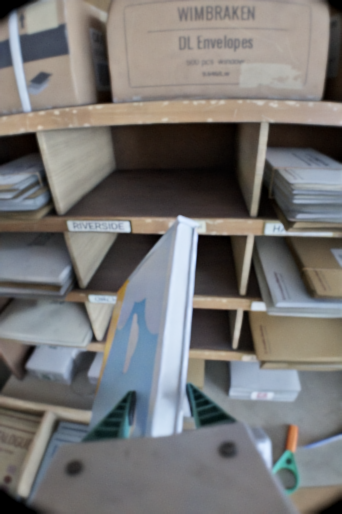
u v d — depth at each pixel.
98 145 0.487
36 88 0.279
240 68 0.262
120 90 0.286
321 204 0.293
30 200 0.335
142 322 0.225
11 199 0.325
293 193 0.288
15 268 0.428
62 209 0.370
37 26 0.240
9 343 0.613
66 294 0.434
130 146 0.561
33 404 0.522
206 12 0.235
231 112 0.270
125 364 0.234
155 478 0.071
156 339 0.182
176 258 0.204
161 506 0.060
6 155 0.585
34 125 0.294
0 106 0.295
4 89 0.283
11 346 0.620
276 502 0.056
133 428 0.169
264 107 0.263
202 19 0.239
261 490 0.061
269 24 0.234
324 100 0.332
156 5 0.235
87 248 0.456
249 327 0.545
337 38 0.271
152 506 0.060
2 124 0.295
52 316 0.559
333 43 0.284
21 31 0.243
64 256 0.456
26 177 0.340
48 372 0.629
